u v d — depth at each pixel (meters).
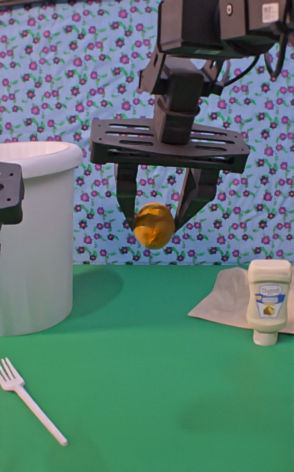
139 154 0.444
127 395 0.678
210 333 0.846
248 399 0.655
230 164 0.455
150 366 0.751
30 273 0.819
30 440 0.580
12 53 1.048
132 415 0.633
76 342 0.830
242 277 0.955
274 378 0.700
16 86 1.072
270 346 0.791
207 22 0.284
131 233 1.158
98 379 0.719
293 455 0.533
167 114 0.418
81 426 0.611
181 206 0.510
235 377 0.711
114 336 0.848
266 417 0.612
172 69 0.402
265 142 1.059
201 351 0.789
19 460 0.542
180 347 0.805
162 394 0.678
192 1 0.278
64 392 0.687
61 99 1.073
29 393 0.683
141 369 0.744
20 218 0.359
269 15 0.225
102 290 1.041
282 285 0.757
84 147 1.104
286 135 1.049
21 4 1.003
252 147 1.066
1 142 1.118
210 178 0.462
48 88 1.067
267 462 0.527
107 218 1.152
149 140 0.437
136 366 0.753
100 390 0.691
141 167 1.106
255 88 1.024
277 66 0.249
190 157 0.429
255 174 1.084
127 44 1.020
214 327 0.867
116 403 0.660
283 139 1.053
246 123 1.050
